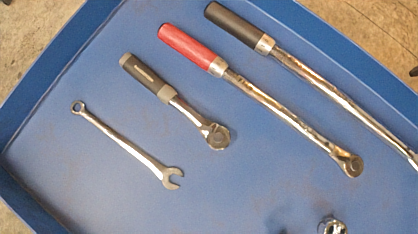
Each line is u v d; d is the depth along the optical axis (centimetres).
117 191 39.0
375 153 39.7
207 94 41.5
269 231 37.8
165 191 39.0
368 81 40.5
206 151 40.0
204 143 40.2
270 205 38.5
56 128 40.7
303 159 39.6
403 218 37.7
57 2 132.8
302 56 42.5
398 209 38.0
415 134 40.1
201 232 37.9
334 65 42.2
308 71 39.0
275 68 42.2
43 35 129.4
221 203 38.6
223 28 41.6
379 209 38.1
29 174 39.4
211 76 42.0
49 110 41.2
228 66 40.2
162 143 40.2
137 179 39.3
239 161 39.7
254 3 43.8
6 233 112.0
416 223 37.5
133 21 43.7
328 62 42.3
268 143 40.1
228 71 39.5
